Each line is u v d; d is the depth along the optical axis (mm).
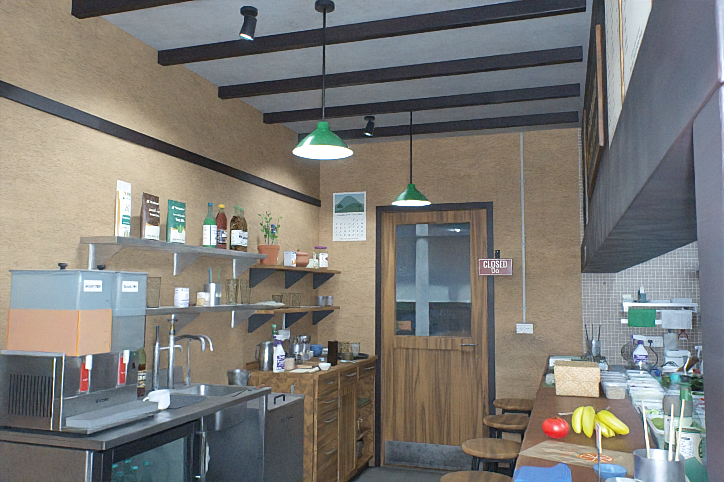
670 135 631
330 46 3194
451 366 4935
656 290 4464
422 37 3073
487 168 4930
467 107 4234
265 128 4426
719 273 442
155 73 3242
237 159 4037
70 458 2104
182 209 3250
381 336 5096
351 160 5308
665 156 672
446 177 5030
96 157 2819
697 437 1697
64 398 2144
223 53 3131
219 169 3795
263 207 4370
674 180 807
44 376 2164
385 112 4125
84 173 2746
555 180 4755
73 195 2682
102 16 2861
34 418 2161
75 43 2712
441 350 4971
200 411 2589
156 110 3243
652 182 822
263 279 4129
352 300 5194
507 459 2979
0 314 2324
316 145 2534
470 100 3927
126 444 2193
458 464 4838
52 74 2586
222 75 3636
